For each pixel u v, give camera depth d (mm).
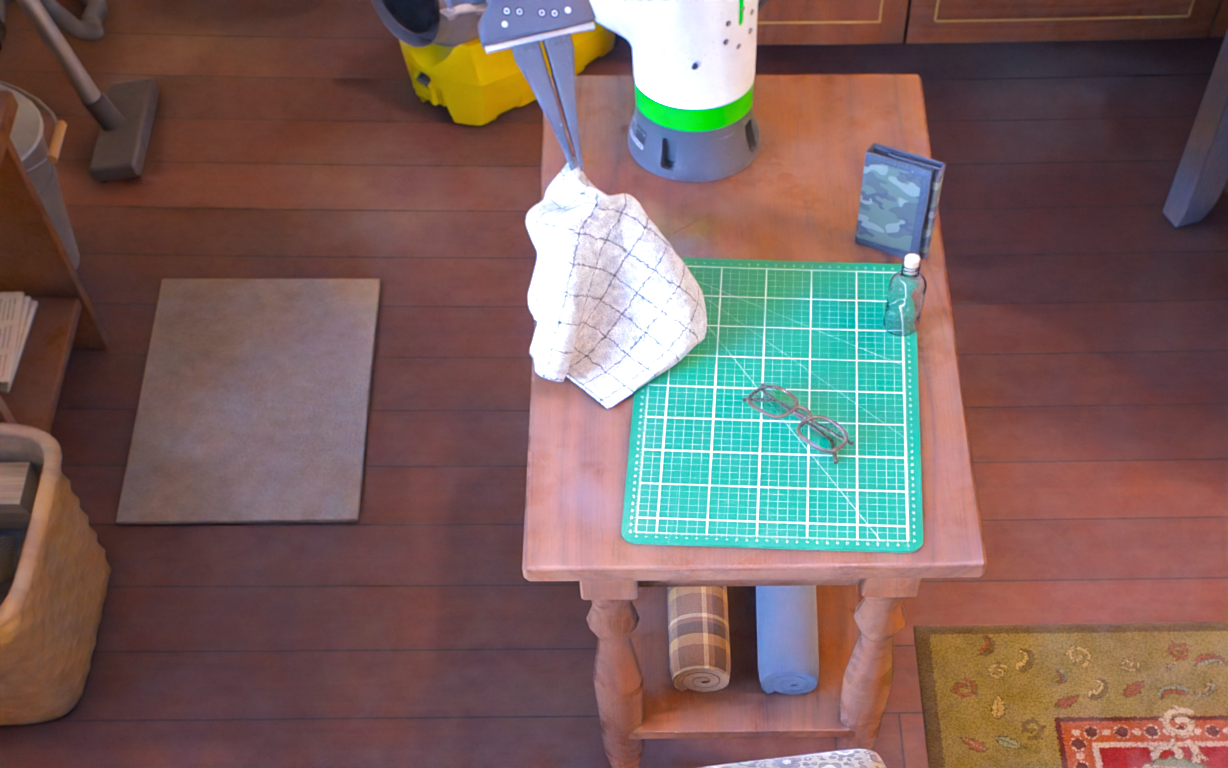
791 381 1706
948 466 1648
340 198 2861
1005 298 2745
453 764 2229
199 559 2420
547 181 1878
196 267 2760
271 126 2961
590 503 1616
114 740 2244
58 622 2180
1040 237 2827
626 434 1667
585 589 1687
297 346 2649
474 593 2392
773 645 1984
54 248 2459
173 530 2450
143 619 2358
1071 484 2520
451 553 2433
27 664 2132
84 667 2285
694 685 2000
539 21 1550
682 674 1974
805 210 1857
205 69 3043
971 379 2642
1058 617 2379
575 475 1636
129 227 2810
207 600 2379
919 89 1977
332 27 3118
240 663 2318
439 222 2832
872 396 1696
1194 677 2316
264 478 2494
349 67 3055
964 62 3086
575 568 1575
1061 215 2858
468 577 2408
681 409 1683
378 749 2241
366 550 2434
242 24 3116
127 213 2829
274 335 2662
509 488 2505
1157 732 2264
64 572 2200
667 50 1742
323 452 2525
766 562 1577
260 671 2311
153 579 2398
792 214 1853
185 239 2797
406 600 2383
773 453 1651
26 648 2107
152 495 2472
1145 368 2658
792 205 1861
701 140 1840
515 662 2324
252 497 2473
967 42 2914
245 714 2270
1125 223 2847
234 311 2690
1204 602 2396
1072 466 2541
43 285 2527
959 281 2767
